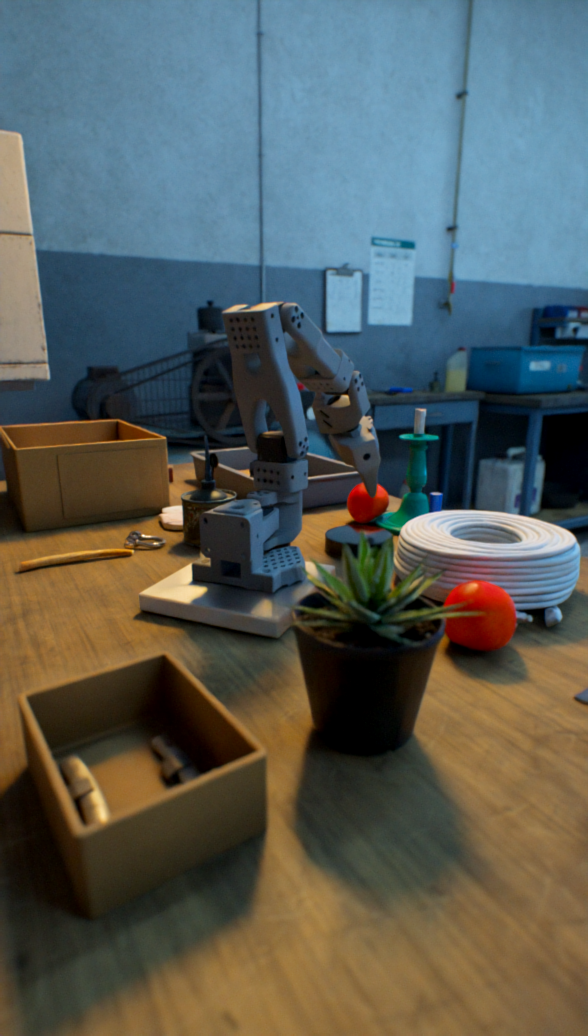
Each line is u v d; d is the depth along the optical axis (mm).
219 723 307
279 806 300
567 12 3227
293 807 299
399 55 2814
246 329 509
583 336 3665
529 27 3132
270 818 292
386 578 325
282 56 2553
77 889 242
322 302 2947
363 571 333
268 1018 204
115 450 792
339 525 788
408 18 2789
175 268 2559
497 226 3367
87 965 222
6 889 254
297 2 2527
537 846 275
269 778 320
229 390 2290
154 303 2553
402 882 257
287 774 323
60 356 2424
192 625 500
